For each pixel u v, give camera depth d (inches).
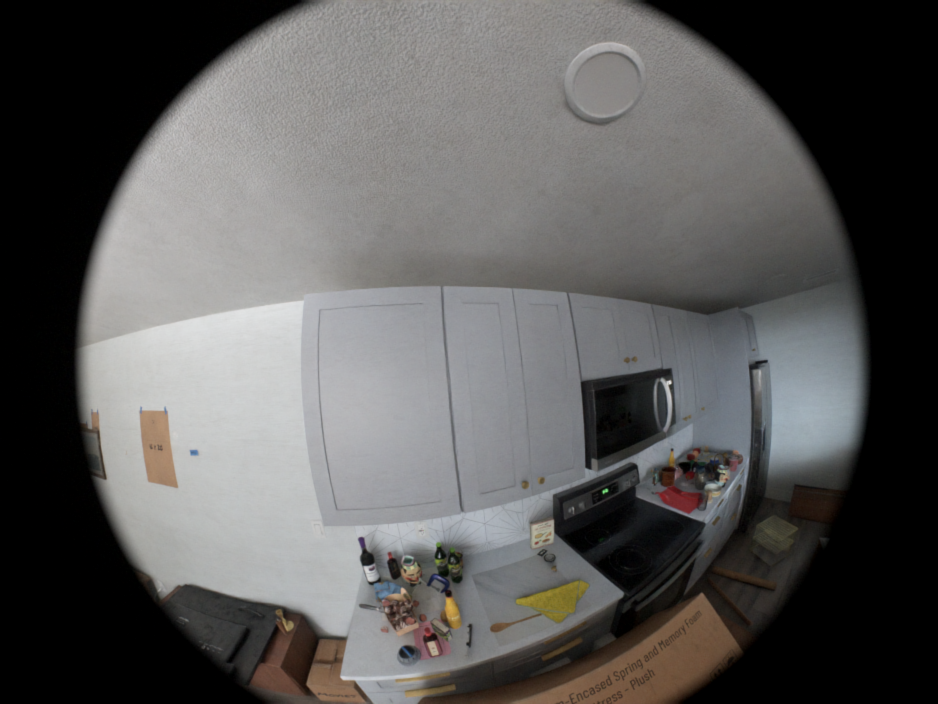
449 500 29.82
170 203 7.66
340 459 26.95
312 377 27.08
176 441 25.35
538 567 34.25
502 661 16.57
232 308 32.80
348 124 10.25
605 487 47.70
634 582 23.45
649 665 8.45
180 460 25.03
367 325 30.21
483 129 12.80
